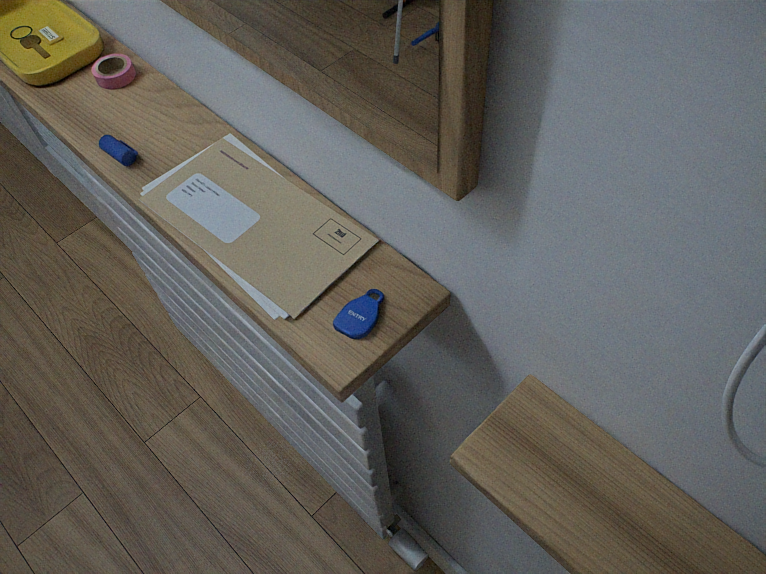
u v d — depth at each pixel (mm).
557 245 445
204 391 1642
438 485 1047
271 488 1498
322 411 951
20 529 1480
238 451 1551
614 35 314
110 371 1688
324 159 621
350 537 1429
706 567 489
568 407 564
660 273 391
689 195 340
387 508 1202
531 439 550
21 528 1481
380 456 1000
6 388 1678
